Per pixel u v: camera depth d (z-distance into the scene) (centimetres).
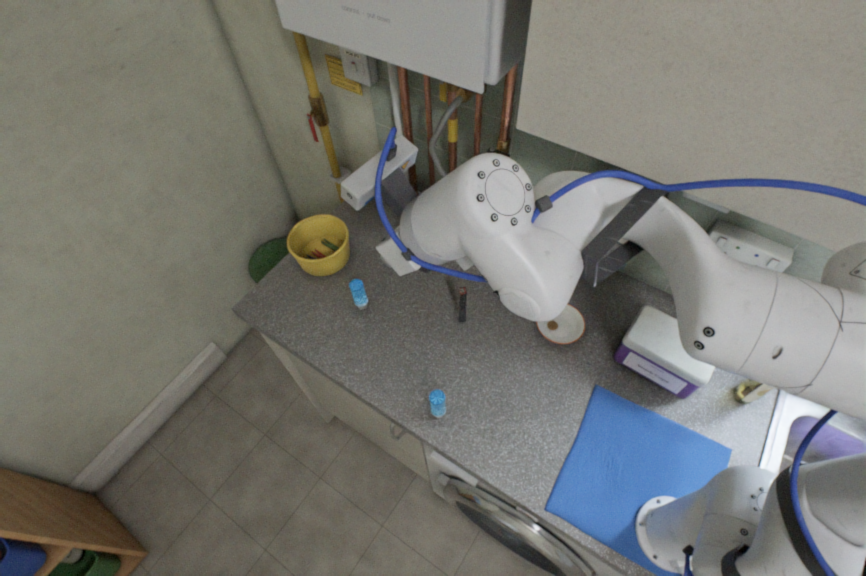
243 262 189.4
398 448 143.7
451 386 98.1
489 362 100.9
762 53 39.0
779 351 30.7
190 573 158.1
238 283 192.6
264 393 195.4
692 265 34.5
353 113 129.7
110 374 158.0
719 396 94.6
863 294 30.8
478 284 112.6
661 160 52.1
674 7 40.4
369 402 96.8
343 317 108.7
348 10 65.3
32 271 121.2
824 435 92.6
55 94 107.4
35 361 132.8
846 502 41.5
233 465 178.8
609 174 37.0
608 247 37.6
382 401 96.8
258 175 174.8
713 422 91.6
